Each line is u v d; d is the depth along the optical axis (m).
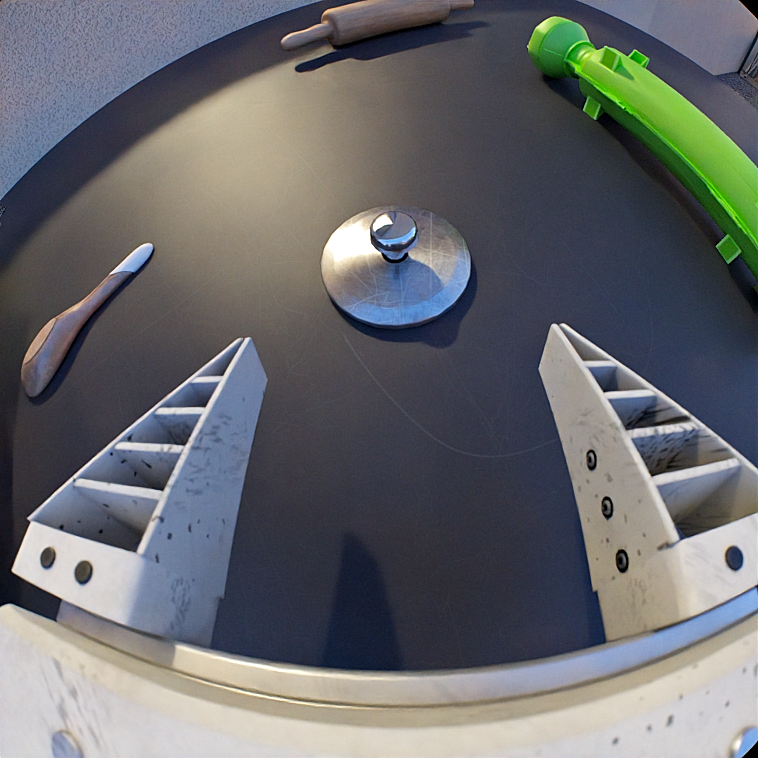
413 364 0.140
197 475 0.064
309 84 0.222
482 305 0.145
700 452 0.054
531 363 0.135
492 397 0.133
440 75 0.211
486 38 0.238
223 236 0.173
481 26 0.252
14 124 0.300
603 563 0.056
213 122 0.219
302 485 0.130
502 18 0.264
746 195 0.105
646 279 0.142
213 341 0.153
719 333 0.129
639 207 0.156
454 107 0.194
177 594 0.051
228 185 0.187
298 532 0.124
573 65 0.167
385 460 0.130
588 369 0.072
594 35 0.252
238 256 0.167
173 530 0.053
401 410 0.135
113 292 0.171
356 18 0.215
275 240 0.167
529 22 0.260
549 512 0.117
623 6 0.689
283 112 0.209
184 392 0.079
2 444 0.152
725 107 0.203
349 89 0.212
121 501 0.058
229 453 0.078
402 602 0.113
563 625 0.102
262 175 0.186
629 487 0.051
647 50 0.246
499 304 0.145
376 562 0.119
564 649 0.099
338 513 0.125
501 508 0.120
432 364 0.139
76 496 0.057
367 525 0.123
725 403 0.118
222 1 0.365
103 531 0.065
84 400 0.152
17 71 0.232
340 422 0.136
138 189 0.202
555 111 0.189
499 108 0.191
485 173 0.170
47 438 0.148
